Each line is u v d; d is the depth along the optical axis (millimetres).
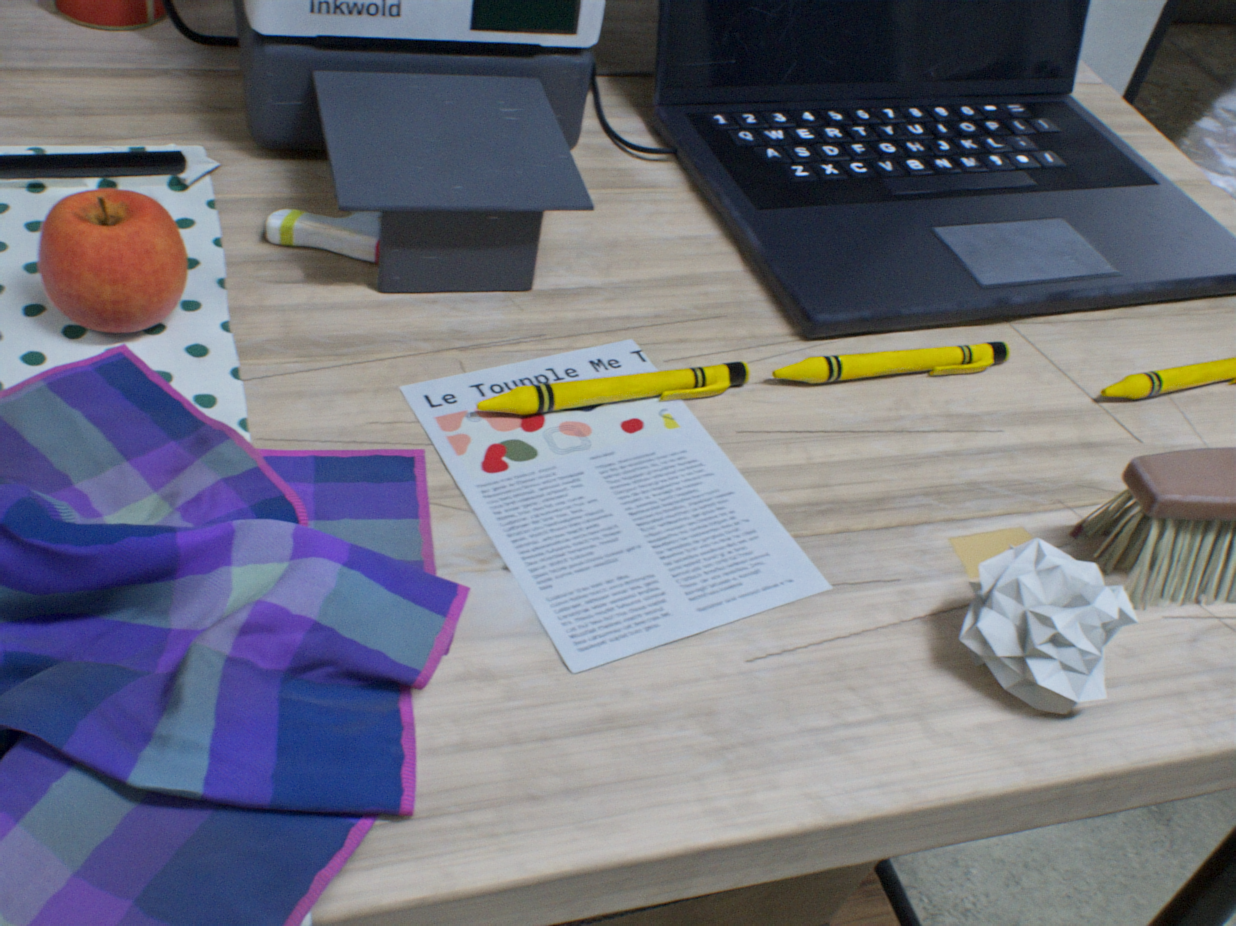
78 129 720
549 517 560
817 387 661
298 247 675
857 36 850
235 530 478
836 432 637
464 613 516
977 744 511
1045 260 757
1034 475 638
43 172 674
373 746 451
